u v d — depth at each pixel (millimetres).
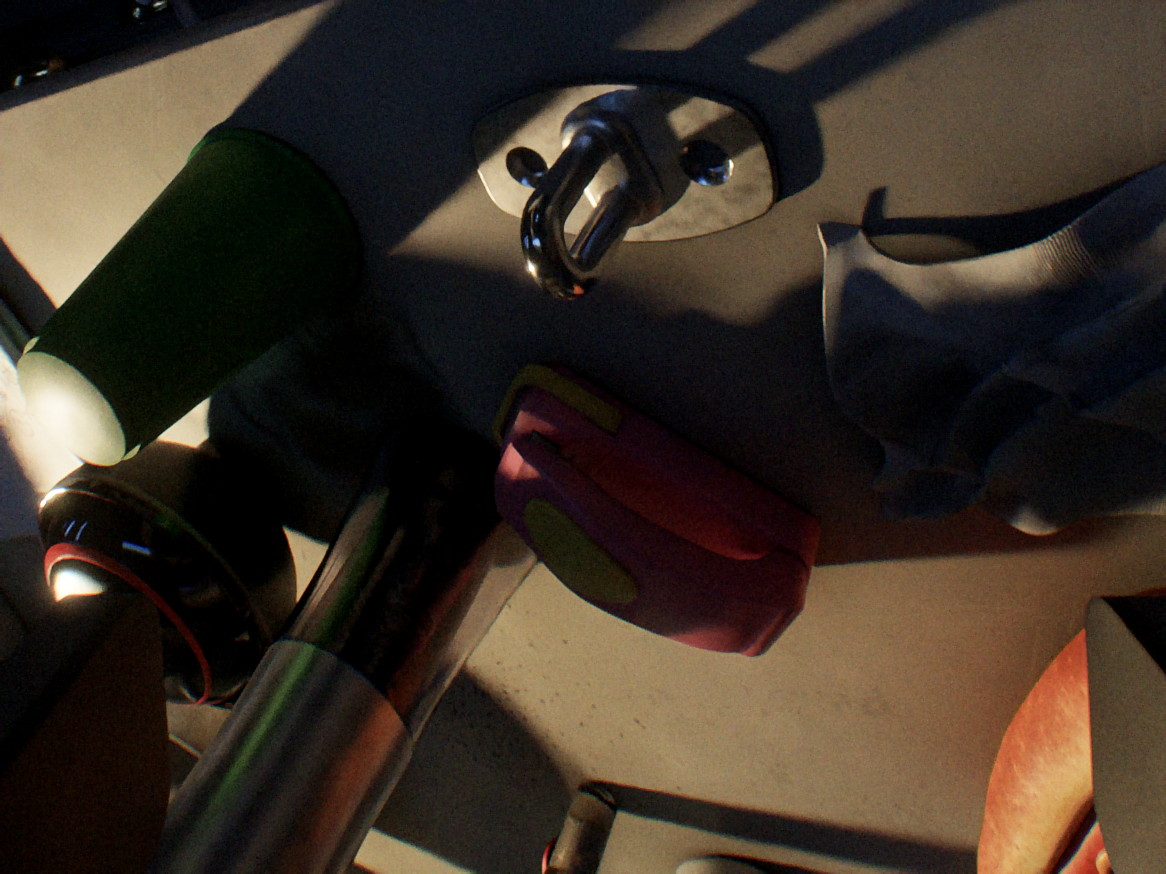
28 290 531
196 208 368
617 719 451
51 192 483
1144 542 296
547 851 465
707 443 358
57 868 73
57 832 74
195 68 399
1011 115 262
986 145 268
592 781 481
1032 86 257
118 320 332
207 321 345
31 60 876
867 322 292
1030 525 288
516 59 326
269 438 485
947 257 287
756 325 327
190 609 425
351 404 443
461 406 411
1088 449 276
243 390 478
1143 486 272
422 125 357
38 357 328
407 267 391
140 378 326
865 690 373
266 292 363
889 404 292
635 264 339
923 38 264
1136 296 239
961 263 272
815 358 322
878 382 291
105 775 81
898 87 273
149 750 88
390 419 435
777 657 387
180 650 429
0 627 713
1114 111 250
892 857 405
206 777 319
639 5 298
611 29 306
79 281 504
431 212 373
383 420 438
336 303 420
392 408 431
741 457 353
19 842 69
